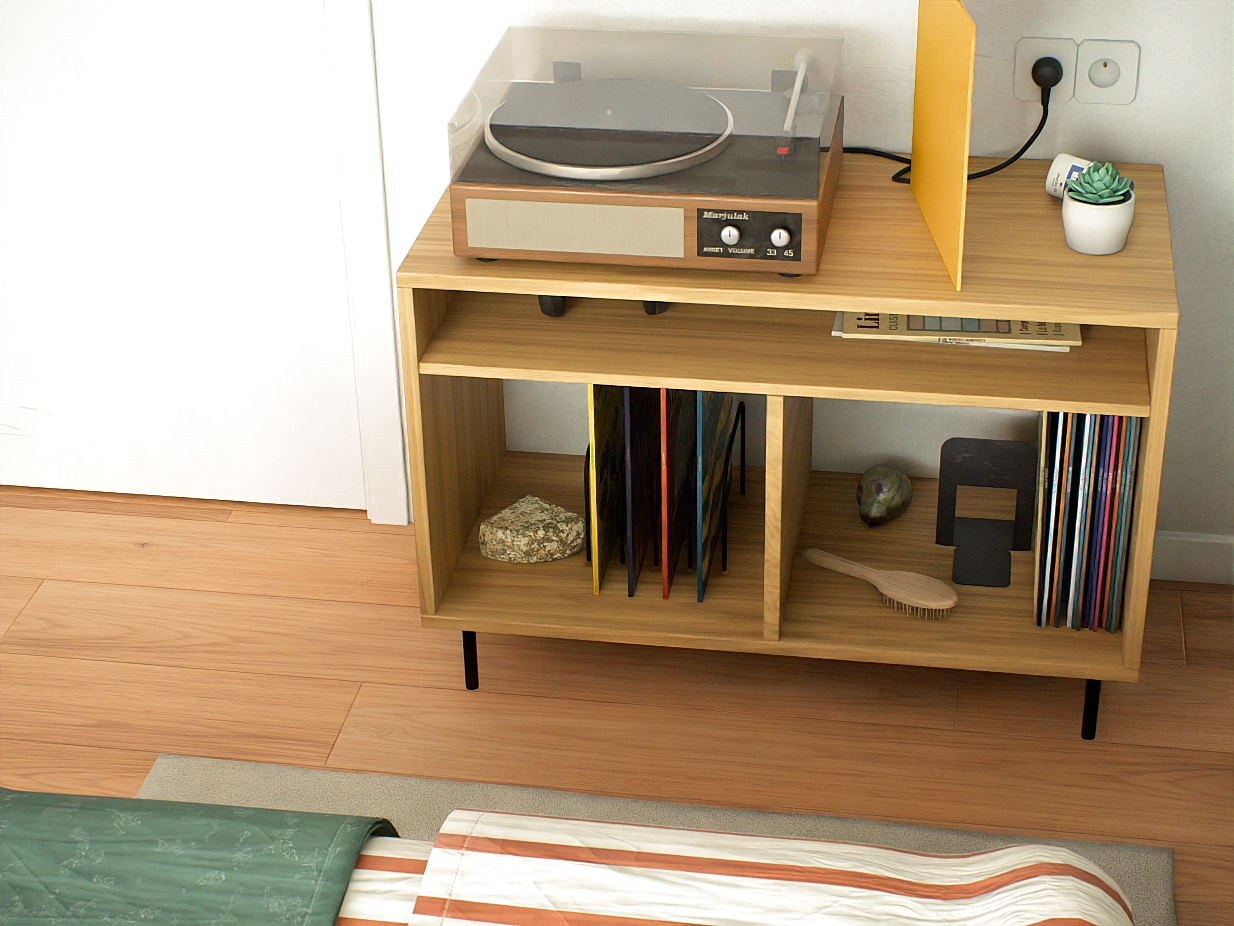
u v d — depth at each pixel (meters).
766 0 2.904
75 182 3.212
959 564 2.987
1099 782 2.808
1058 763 2.843
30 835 1.803
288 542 3.342
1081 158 2.937
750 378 2.682
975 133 2.945
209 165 3.164
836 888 1.707
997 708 2.947
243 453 3.389
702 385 2.685
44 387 3.390
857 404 3.153
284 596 3.215
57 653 3.101
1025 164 2.926
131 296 3.288
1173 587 3.189
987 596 2.922
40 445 3.443
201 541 3.350
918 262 2.670
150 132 3.154
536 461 3.253
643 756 2.872
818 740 2.894
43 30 3.106
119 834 1.801
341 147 3.091
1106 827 2.731
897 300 2.585
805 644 2.836
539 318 2.834
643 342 2.770
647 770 2.847
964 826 2.738
